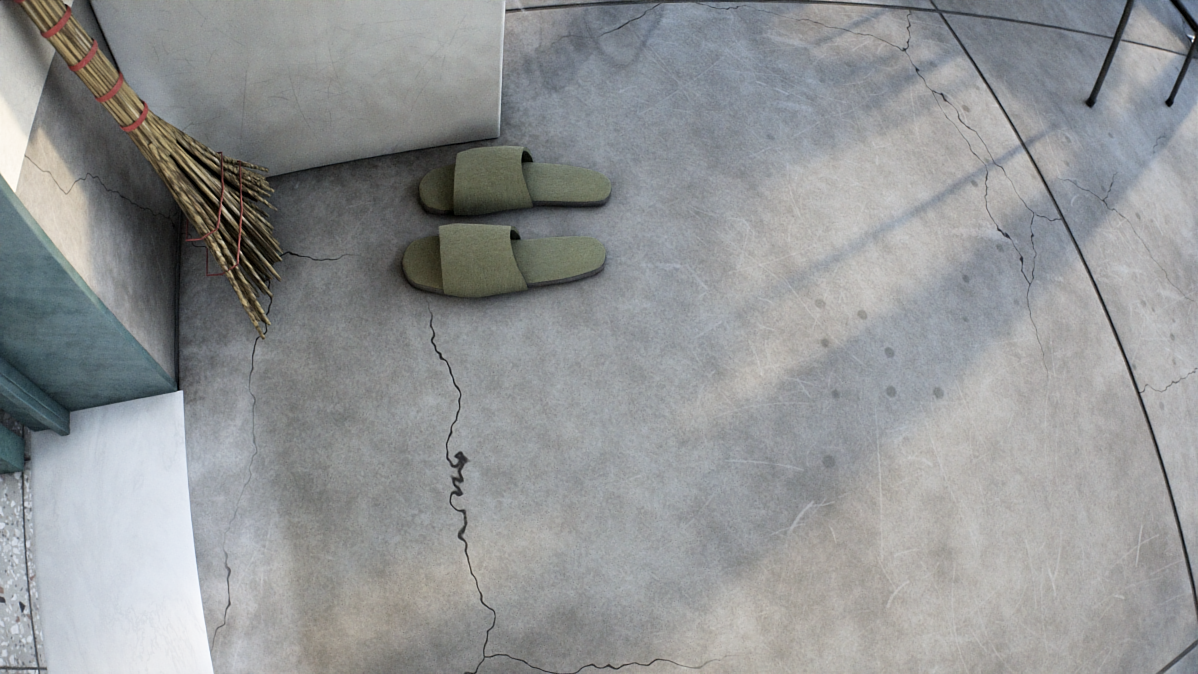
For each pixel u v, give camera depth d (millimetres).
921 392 1032
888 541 936
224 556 823
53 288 609
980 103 1319
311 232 1016
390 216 1041
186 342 926
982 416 1030
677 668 843
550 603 858
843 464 973
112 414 865
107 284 706
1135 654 895
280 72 861
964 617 902
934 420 1017
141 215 835
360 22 828
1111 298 1168
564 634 845
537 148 1118
